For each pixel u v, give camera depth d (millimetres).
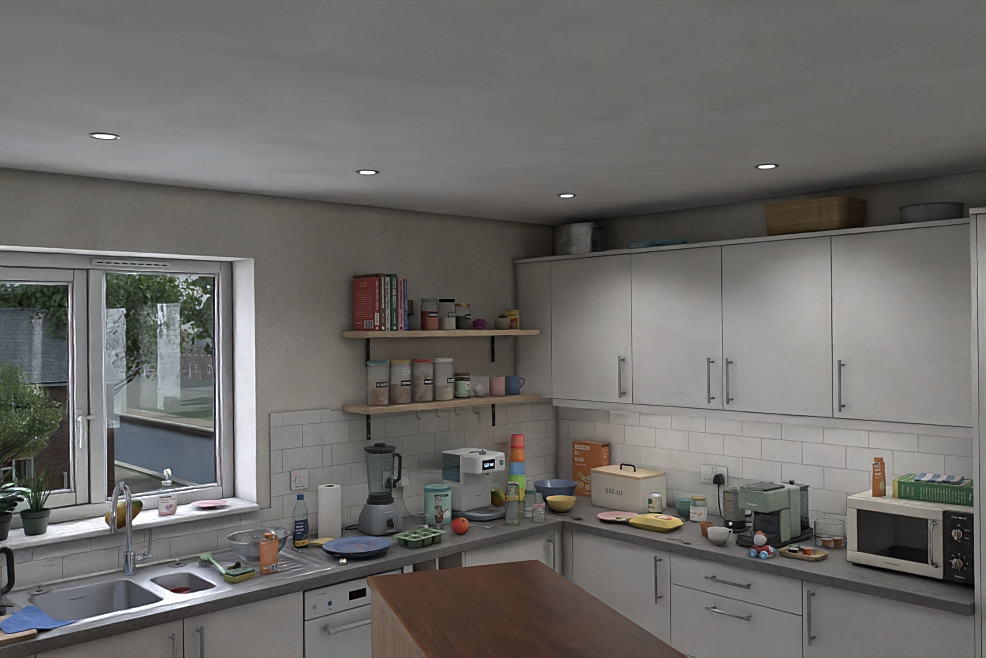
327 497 3790
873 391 3354
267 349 3789
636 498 4252
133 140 2677
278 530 3560
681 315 3997
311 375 3935
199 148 2803
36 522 3192
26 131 2544
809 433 3877
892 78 2088
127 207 3391
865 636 3119
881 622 3077
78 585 3140
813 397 3533
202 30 1708
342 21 1666
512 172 3289
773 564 3338
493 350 4668
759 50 1866
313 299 3945
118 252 3406
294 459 3861
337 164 3096
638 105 2317
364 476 4110
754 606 3442
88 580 3201
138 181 3403
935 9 1634
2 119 2399
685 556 3678
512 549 3964
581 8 1611
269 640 3122
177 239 3524
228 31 1715
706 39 1791
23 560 3123
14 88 2098
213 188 3586
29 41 1762
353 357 4087
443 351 4454
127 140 2676
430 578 2269
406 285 4029
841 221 3506
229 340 3888
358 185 3548
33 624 2671
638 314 4177
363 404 4082
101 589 3175
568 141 2754
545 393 4634
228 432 3881
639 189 3724
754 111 2395
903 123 2555
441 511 3971
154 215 3462
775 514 3672
